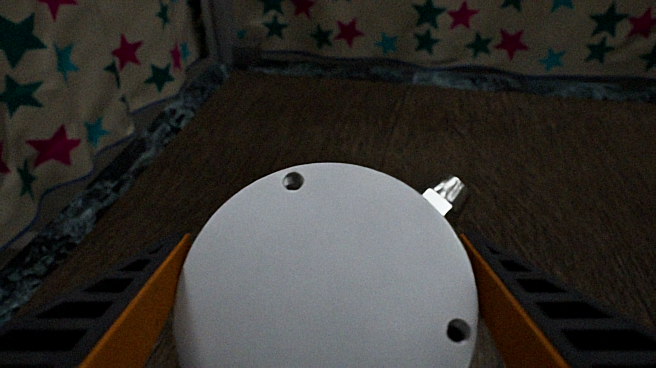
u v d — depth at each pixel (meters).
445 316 0.123
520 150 0.596
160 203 0.522
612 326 0.093
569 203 0.513
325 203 0.137
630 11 0.695
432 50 0.773
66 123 0.521
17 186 0.474
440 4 0.729
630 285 0.422
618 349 0.094
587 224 0.486
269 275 0.129
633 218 0.493
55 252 0.466
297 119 0.665
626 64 0.744
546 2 0.697
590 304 0.101
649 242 0.465
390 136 0.626
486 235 0.475
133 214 0.508
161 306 0.119
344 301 0.125
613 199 0.517
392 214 0.135
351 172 0.141
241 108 0.692
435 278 0.127
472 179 0.549
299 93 0.728
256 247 0.133
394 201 0.137
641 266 0.440
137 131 1.219
